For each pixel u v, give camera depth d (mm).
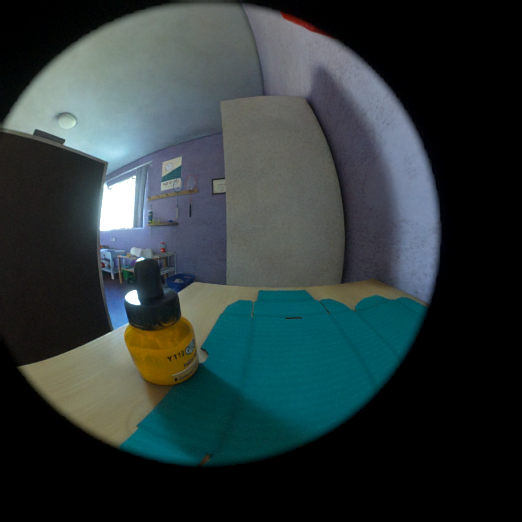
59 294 477
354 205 248
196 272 2078
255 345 97
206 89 1085
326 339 75
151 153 2494
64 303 495
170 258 2245
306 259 342
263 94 1071
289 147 356
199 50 513
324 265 319
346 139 205
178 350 60
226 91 1108
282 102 349
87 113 971
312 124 316
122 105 1109
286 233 366
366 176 172
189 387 54
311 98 280
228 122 429
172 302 72
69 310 515
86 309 644
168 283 1733
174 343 62
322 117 279
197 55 580
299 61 168
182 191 2172
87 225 736
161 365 53
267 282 381
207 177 2045
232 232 422
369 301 93
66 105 605
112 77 602
